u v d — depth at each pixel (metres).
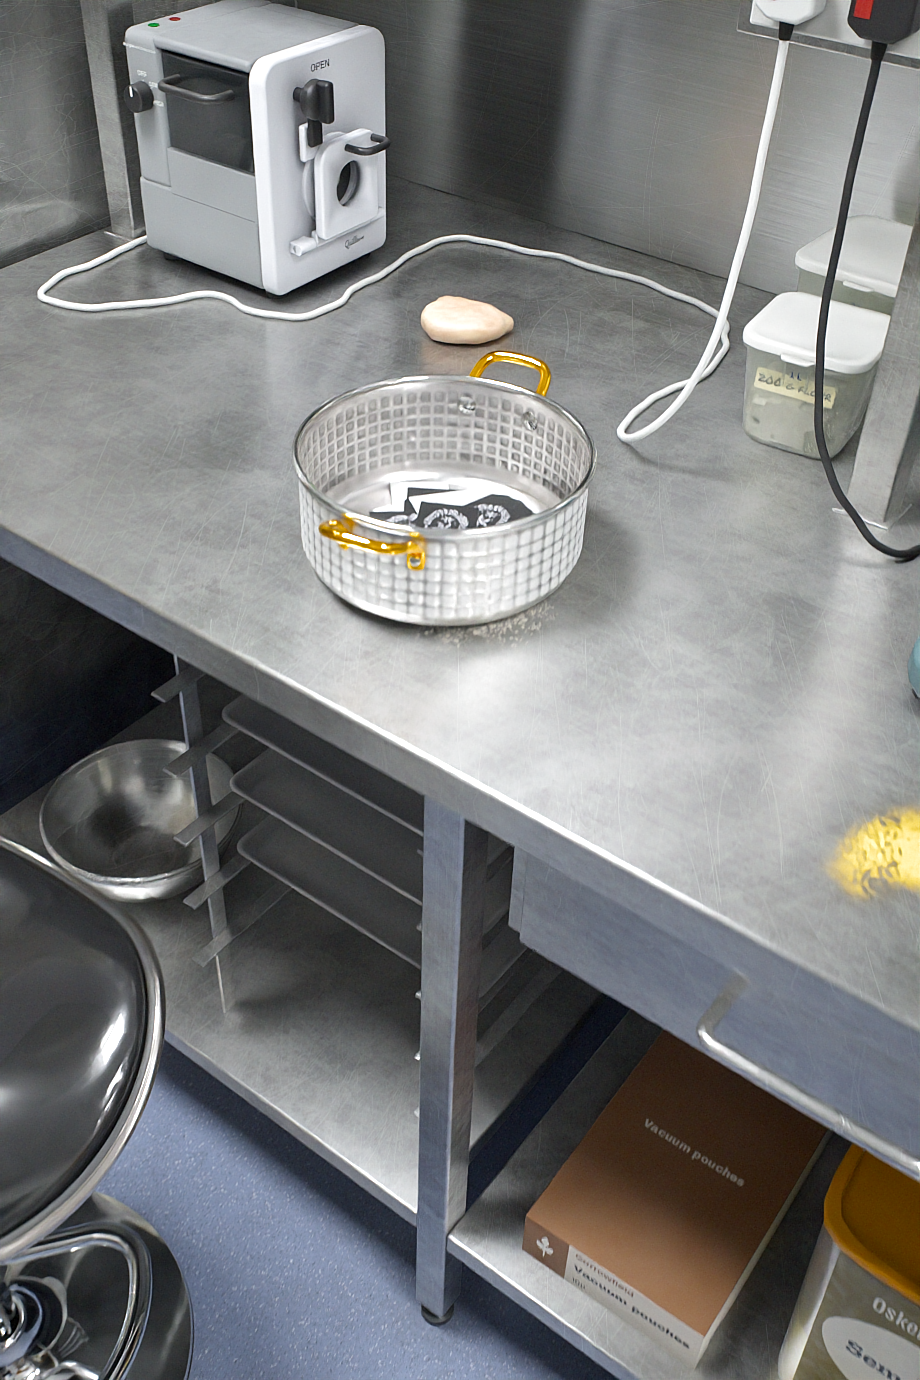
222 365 1.382
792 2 0.984
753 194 1.078
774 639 1.063
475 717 0.986
